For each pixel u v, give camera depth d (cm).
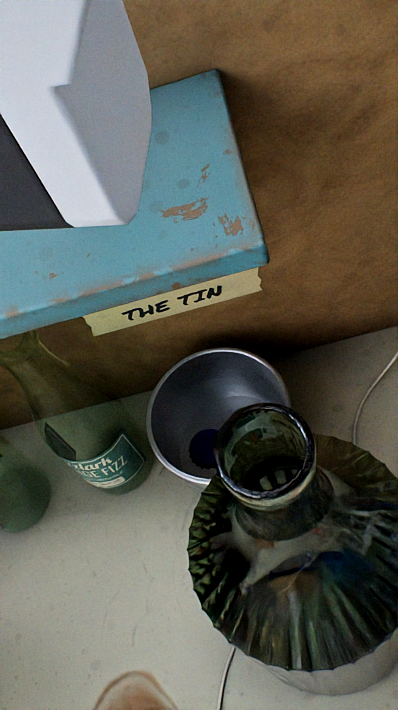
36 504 60.0
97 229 32.3
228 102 37.4
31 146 5.4
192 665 51.4
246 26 33.8
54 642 54.4
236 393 59.5
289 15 33.7
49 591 56.3
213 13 32.9
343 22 34.5
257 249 30.1
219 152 32.7
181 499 57.3
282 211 45.3
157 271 30.5
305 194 44.3
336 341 60.5
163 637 52.7
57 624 54.9
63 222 6.3
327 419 57.6
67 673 53.1
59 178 5.7
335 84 37.5
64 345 54.1
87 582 55.9
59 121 5.2
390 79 37.9
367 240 49.3
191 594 53.7
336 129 40.2
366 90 38.2
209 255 30.2
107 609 54.6
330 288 53.5
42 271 31.9
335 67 36.6
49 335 52.6
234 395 59.8
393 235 49.3
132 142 6.5
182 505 57.1
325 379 59.3
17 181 5.8
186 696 50.5
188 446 58.7
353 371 59.0
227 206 31.2
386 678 48.3
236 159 32.3
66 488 60.0
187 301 51.8
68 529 58.3
